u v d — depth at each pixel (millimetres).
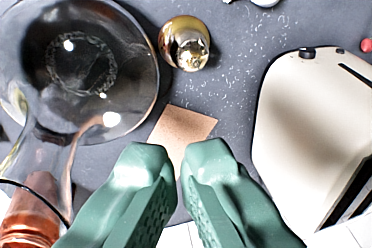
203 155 68
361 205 329
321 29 319
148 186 68
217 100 365
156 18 268
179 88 336
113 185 70
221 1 270
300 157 276
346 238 495
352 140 205
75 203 459
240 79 348
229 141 433
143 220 60
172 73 318
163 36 269
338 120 220
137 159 68
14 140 332
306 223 298
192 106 362
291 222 338
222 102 369
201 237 71
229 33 298
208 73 330
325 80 254
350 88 236
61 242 53
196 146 71
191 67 248
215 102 366
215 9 275
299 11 296
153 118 361
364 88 234
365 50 331
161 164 71
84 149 373
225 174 68
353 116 211
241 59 326
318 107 242
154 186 67
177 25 260
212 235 55
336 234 508
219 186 65
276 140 330
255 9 284
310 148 254
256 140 404
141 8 257
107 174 422
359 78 247
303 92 264
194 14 274
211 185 66
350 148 207
